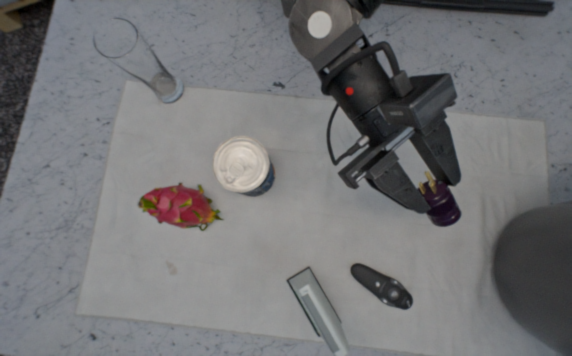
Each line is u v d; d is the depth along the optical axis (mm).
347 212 484
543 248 353
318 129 509
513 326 452
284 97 519
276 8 551
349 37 216
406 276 466
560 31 539
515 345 447
